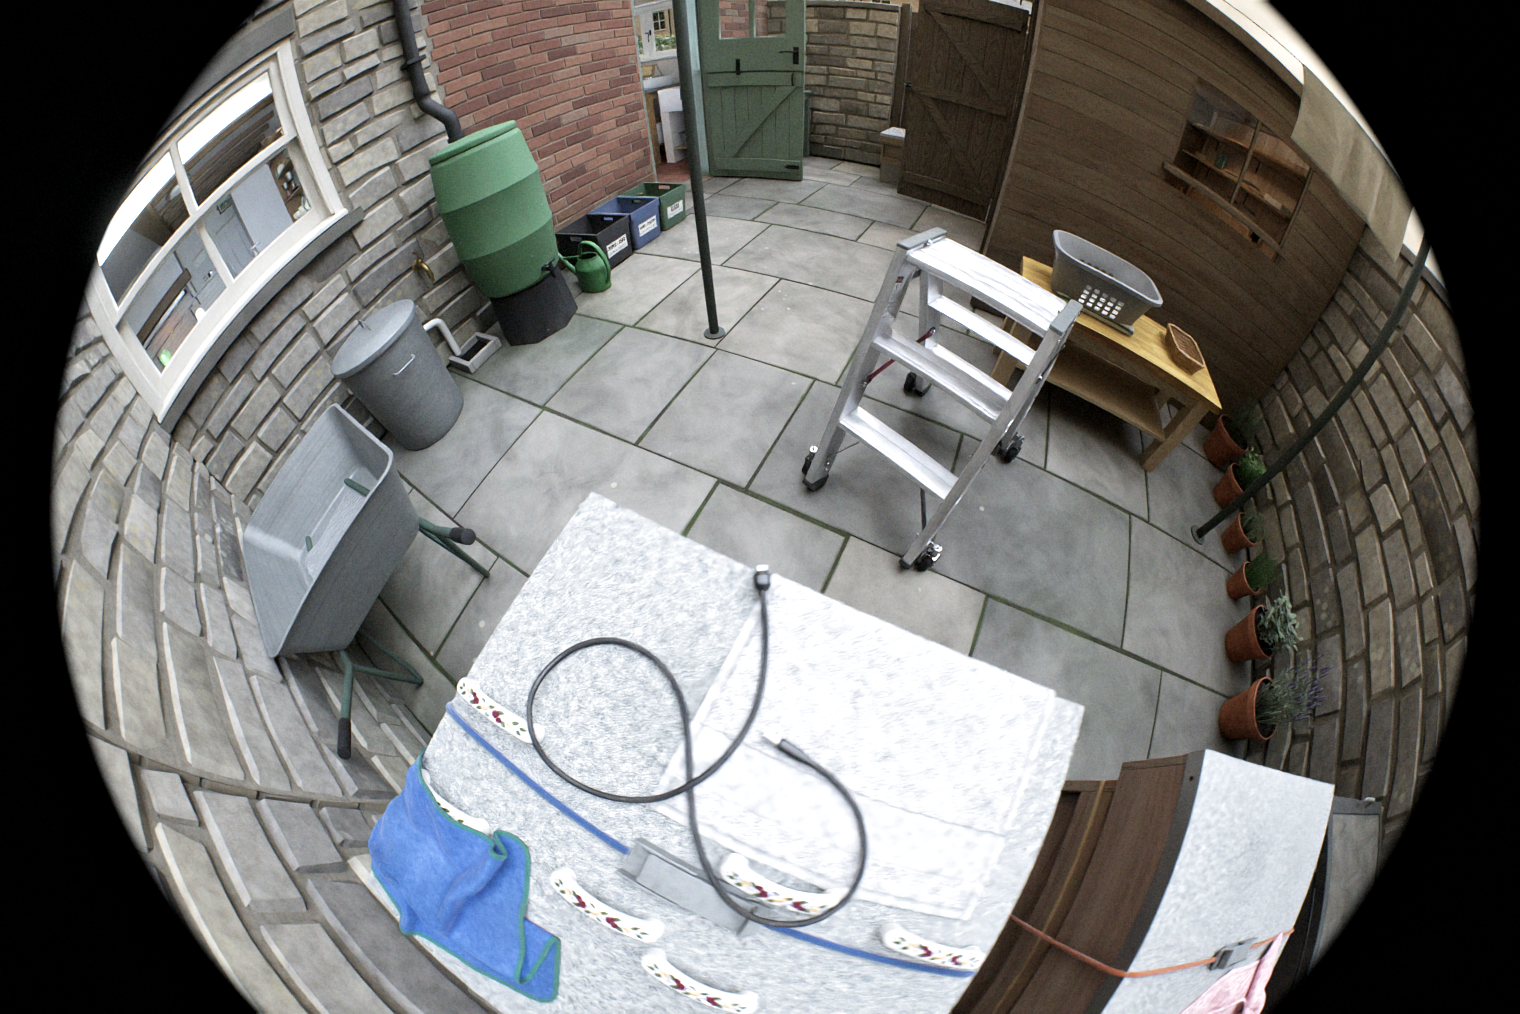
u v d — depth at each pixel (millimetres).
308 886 185
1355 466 534
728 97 2442
